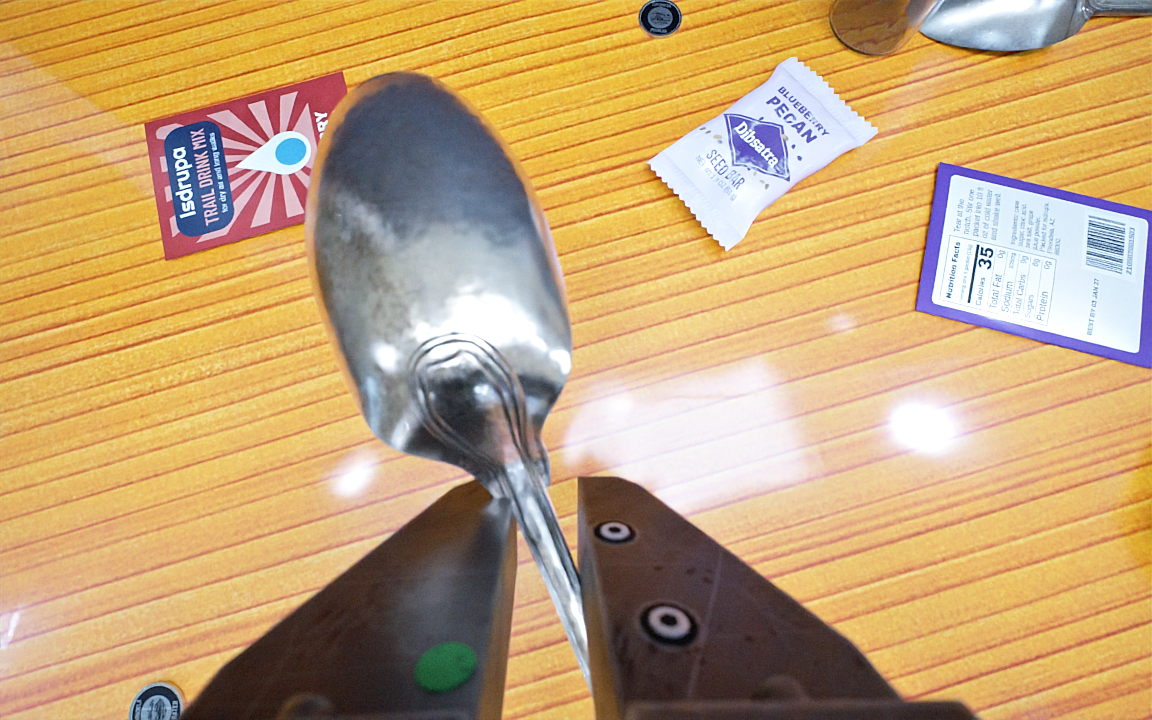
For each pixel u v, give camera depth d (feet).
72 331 0.785
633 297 0.774
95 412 0.761
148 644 0.700
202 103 0.853
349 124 0.319
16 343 0.784
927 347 0.750
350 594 0.232
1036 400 0.732
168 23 0.883
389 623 0.212
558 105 0.836
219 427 0.752
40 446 0.754
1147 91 0.816
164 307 0.789
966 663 0.672
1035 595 0.685
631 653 0.193
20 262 0.808
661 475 0.725
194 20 0.883
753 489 0.719
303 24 0.876
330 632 0.206
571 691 0.677
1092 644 0.673
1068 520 0.701
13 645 0.704
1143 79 0.820
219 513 0.730
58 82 0.867
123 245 0.809
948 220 0.776
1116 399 0.730
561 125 0.830
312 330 0.776
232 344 0.775
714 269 0.779
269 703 0.171
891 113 0.820
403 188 0.282
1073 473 0.712
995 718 0.660
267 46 0.870
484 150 0.306
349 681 0.180
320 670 0.186
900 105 0.822
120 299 0.793
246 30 0.877
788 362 0.750
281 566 0.715
